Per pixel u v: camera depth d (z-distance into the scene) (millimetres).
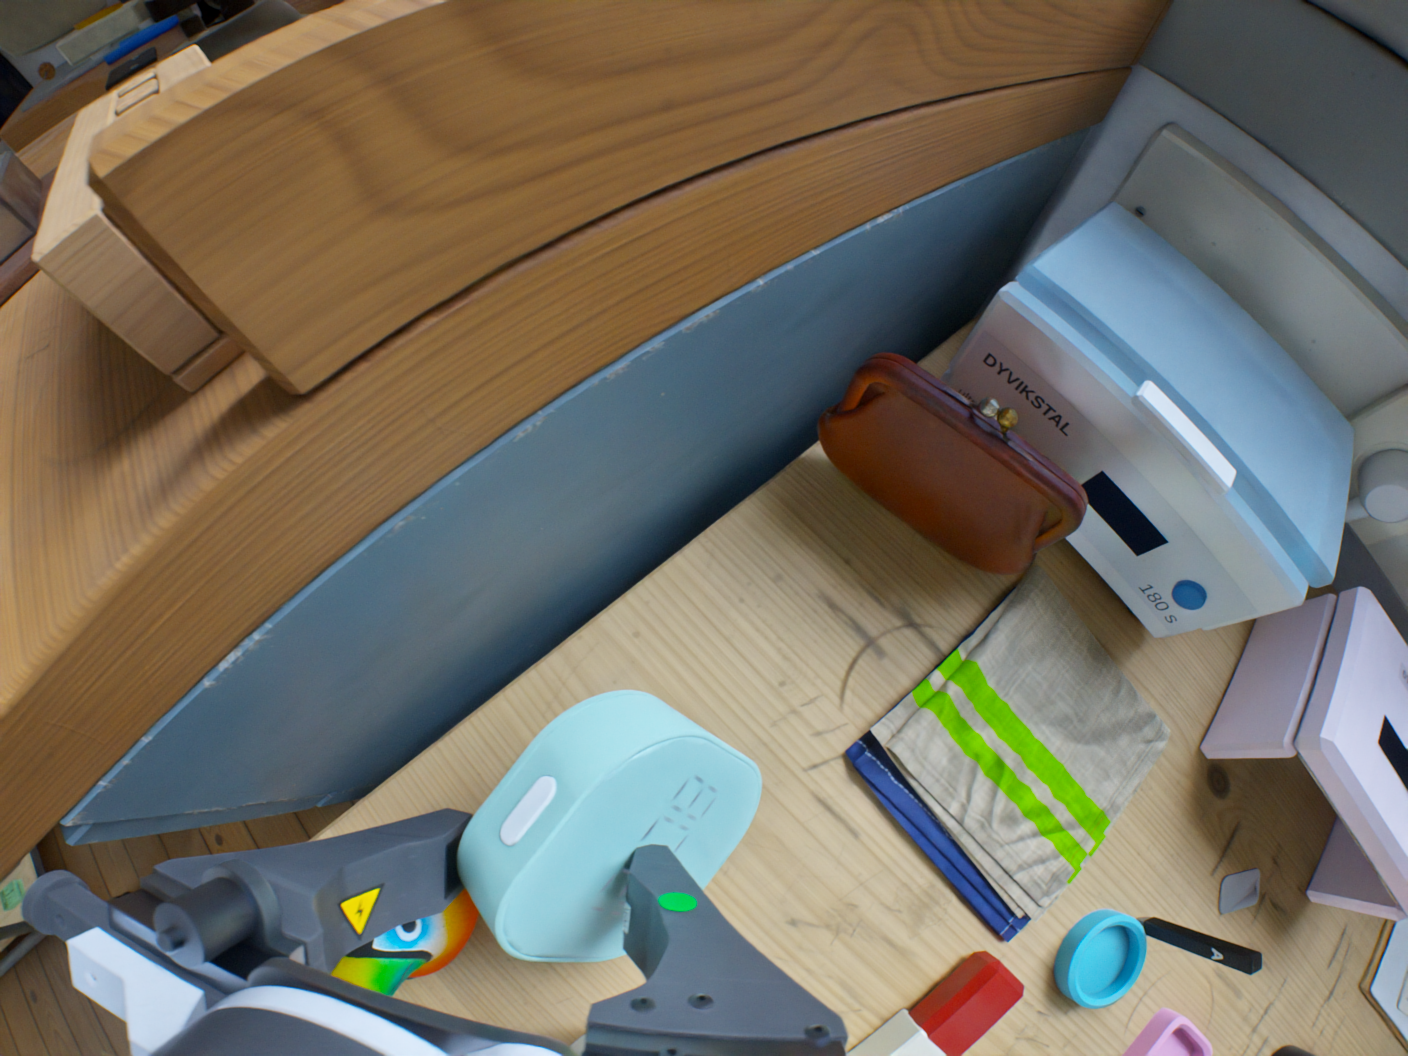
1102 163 233
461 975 159
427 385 82
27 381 72
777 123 83
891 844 184
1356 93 97
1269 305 181
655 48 56
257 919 58
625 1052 55
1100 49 127
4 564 55
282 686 112
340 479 83
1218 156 169
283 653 104
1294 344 180
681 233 95
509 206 65
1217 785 184
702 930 92
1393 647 135
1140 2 111
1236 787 183
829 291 160
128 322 50
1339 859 149
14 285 85
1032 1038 146
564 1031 152
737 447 221
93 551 57
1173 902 164
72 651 55
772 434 240
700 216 94
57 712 57
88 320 78
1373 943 136
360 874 94
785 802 191
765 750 198
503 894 105
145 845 737
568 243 80
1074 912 168
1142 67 172
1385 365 141
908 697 196
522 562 163
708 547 228
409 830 117
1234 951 108
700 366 144
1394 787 112
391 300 64
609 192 75
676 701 205
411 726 204
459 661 188
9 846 59
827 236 131
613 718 134
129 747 79
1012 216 226
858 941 169
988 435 159
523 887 108
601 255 86
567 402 115
